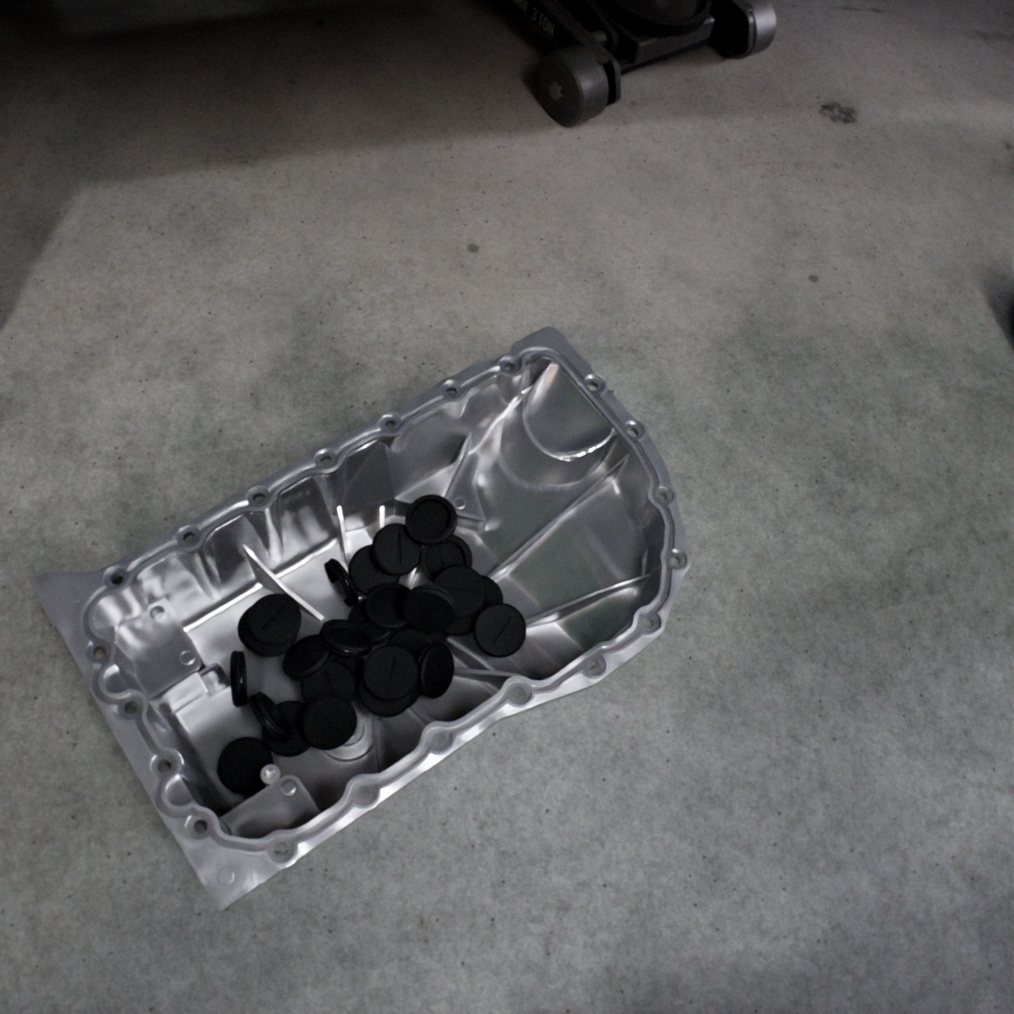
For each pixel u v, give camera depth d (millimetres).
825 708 749
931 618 798
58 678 683
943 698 765
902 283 981
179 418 797
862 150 1076
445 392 714
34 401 787
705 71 1105
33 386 794
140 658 640
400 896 645
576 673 625
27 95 956
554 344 745
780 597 790
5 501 742
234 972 608
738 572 796
